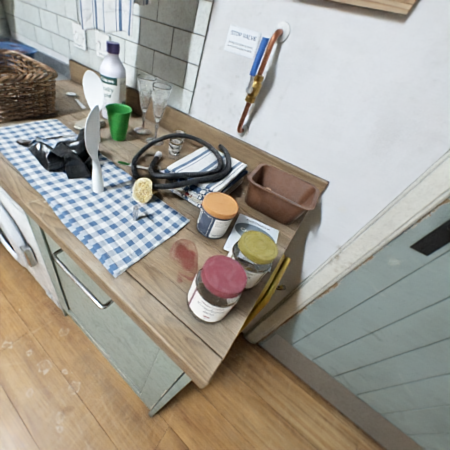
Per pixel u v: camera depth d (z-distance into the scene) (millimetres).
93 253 441
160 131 911
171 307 393
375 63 502
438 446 844
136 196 572
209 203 490
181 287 424
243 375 1130
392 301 711
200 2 652
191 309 397
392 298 707
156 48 804
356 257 696
